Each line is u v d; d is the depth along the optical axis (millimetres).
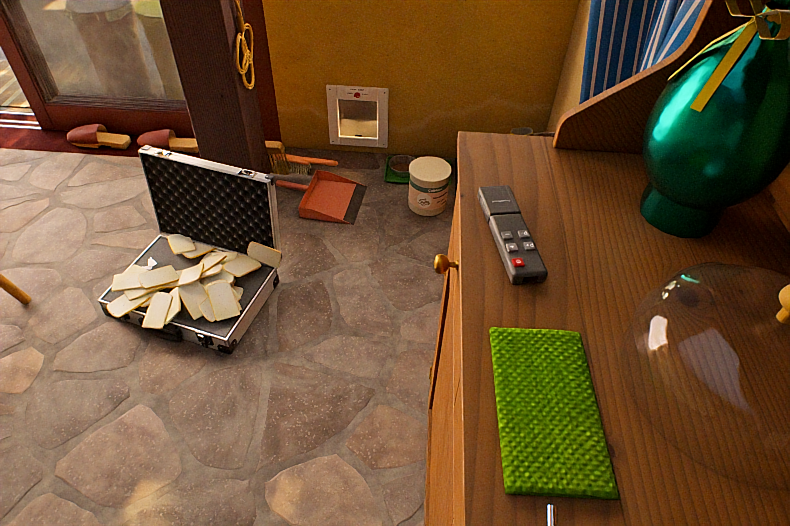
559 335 597
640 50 1156
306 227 2063
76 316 1740
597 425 525
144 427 1482
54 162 2305
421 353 1673
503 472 493
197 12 1569
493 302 637
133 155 2349
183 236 1885
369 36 2050
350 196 2188
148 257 1834
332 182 2250
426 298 1829
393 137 2352
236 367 1622
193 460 1423
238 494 1364
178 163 1695
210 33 1610
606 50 1152
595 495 477
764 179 621
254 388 1574
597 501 480
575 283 661
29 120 2519
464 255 690
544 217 746
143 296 1686
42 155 2338
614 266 683
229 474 1400
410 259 1958
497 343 588
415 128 2313
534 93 2161
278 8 2003
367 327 1738
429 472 1267
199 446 1448
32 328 1704
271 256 1786
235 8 1641
